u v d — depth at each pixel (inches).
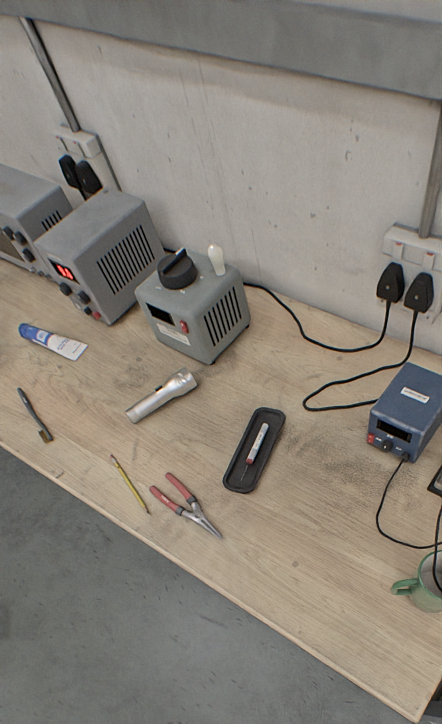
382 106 21.64
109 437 31.98
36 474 73.06
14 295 39.81
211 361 33.34
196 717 55.03
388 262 27.00
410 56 18.69
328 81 22.08
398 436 26.72
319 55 20.52
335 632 24.69
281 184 28.38
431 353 32.58
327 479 28.86
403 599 25.13
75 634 60.93
